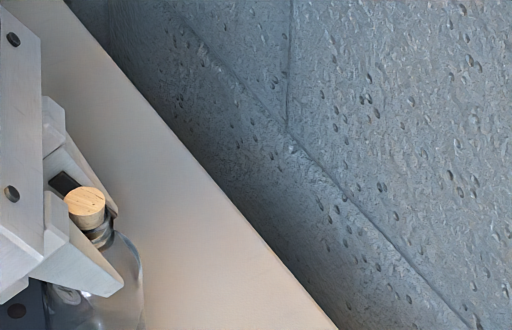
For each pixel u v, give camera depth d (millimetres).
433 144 591
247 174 777
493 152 553
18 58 527
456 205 592
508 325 591
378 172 643
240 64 733
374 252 675
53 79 729
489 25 524
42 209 474
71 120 707
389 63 598
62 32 758
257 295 625
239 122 761
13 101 503
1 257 452
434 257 626
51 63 739
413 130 601
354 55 623
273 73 703
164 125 706
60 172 539
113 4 866
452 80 560
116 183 675
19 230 453
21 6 774
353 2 607
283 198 746
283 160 729
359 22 608
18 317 595
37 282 610
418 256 638
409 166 616
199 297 623
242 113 753
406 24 575
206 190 672
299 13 654
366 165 651
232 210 662
